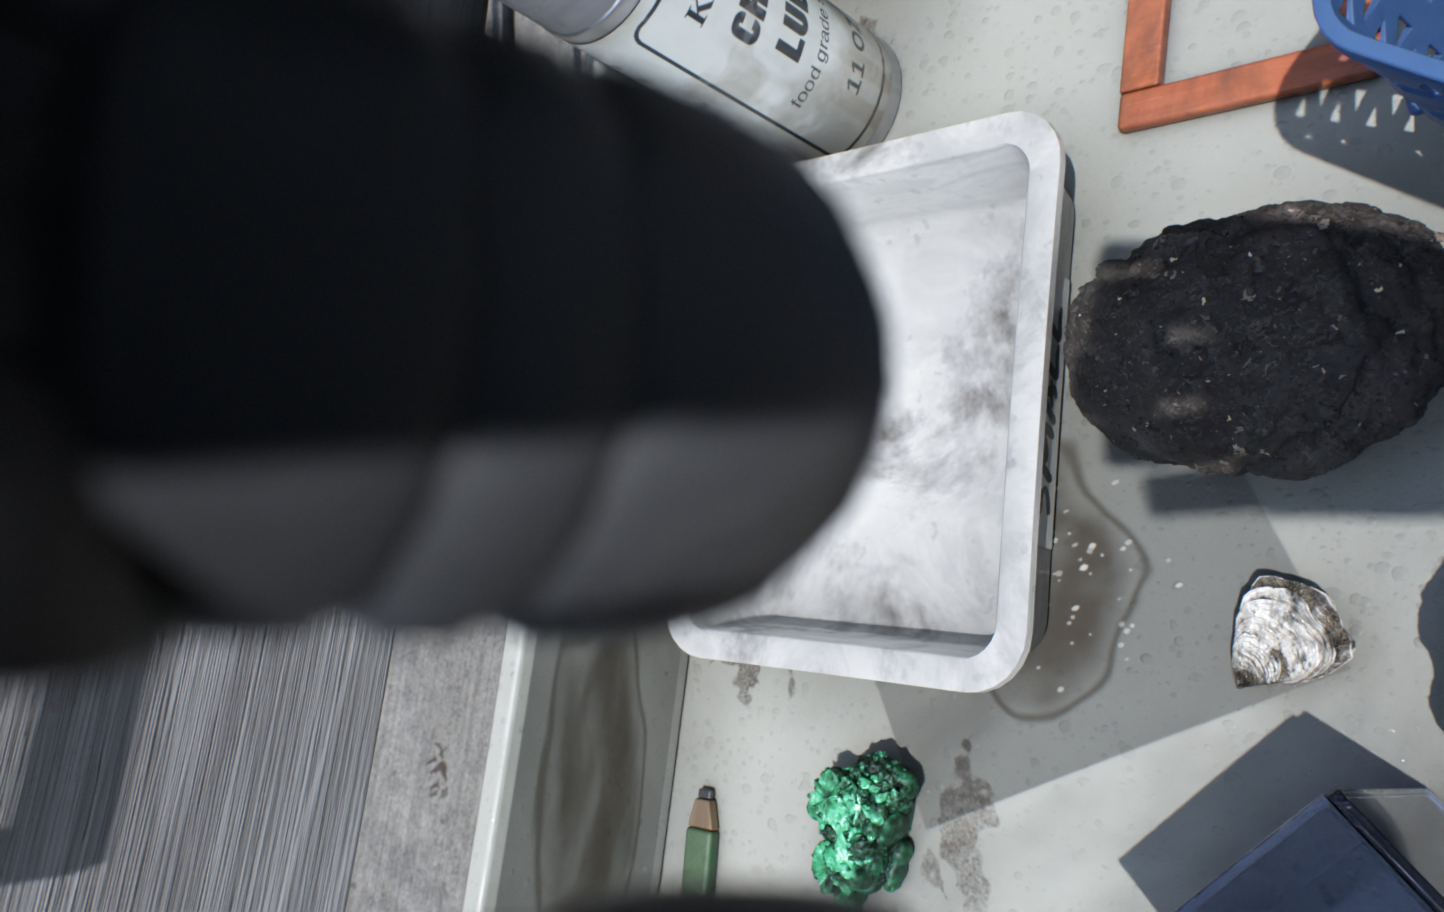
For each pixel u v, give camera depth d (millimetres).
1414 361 357
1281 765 401
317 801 431
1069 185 483
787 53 491
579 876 524
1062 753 447
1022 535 421
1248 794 406
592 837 529
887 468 511
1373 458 399
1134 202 464
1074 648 450
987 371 488
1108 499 451
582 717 523
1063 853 442
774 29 483
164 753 394
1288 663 389
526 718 501
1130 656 437
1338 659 381
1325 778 393
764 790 531
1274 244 363
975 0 527
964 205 501
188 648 398
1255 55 445
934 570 489
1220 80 445
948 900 468
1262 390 361
